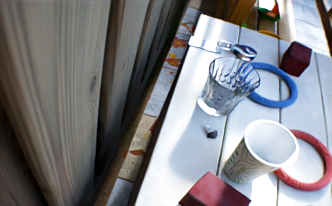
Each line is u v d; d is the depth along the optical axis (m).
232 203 0.386
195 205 0.391
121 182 0.946
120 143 1.047
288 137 0.416
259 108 0.581
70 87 0.224
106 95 0.432
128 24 0.352
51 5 0.139
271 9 1.445
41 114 0.183
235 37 0.720
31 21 0.127
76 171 0.373
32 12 0.124
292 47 0.659
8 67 0.128
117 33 0.331
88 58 0.243
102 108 0.462
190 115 0.532
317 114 0.607
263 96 0.606
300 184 0.467
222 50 0.674
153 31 0.664
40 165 0.225
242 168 0.416
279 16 1.469
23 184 0.285
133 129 1.096
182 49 1.439
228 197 0.390
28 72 0.144
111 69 0.383
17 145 0.240
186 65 0.615
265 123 0.421
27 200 0.314
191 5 1.725
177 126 0.511
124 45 0.382
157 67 1.332
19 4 0.111
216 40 0.695
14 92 0.144
